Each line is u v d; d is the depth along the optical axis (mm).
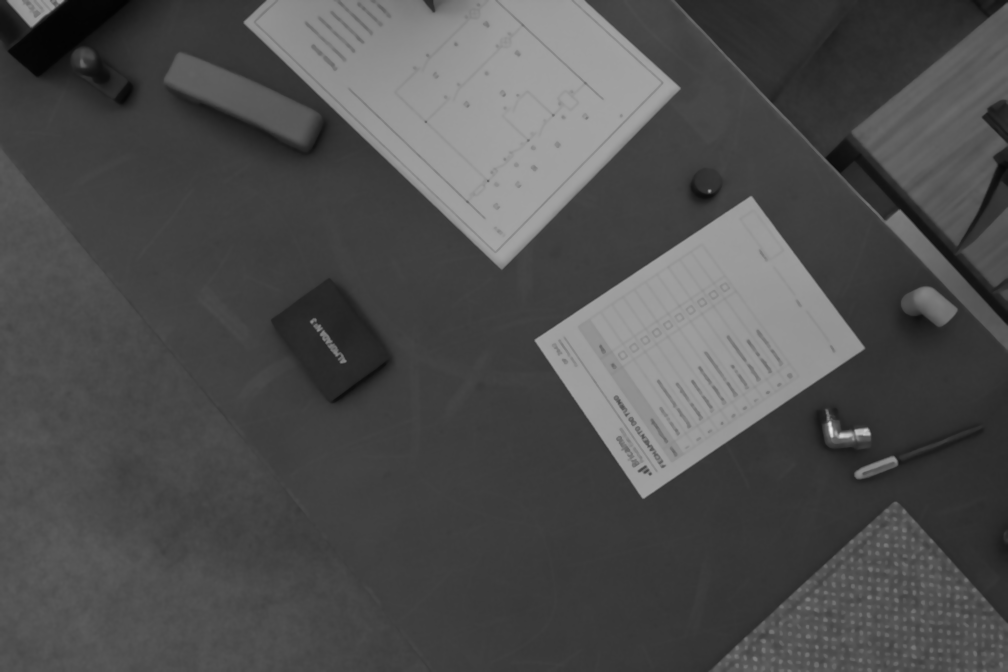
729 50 1401
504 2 1126
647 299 1071
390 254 1082
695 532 1033
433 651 1017
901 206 1110
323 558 1756
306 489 1043
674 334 1065
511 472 1044
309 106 1109
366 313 1072
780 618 1016
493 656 1016
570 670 1013
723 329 1065
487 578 1028
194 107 1110
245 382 1061
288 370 1063
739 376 1057
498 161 1097
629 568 1028
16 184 1866
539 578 1027
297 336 1052
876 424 1049
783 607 1017
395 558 1032
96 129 1106
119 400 1802
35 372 1812
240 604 1745
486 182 1094
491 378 1060
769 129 1100
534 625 1020
